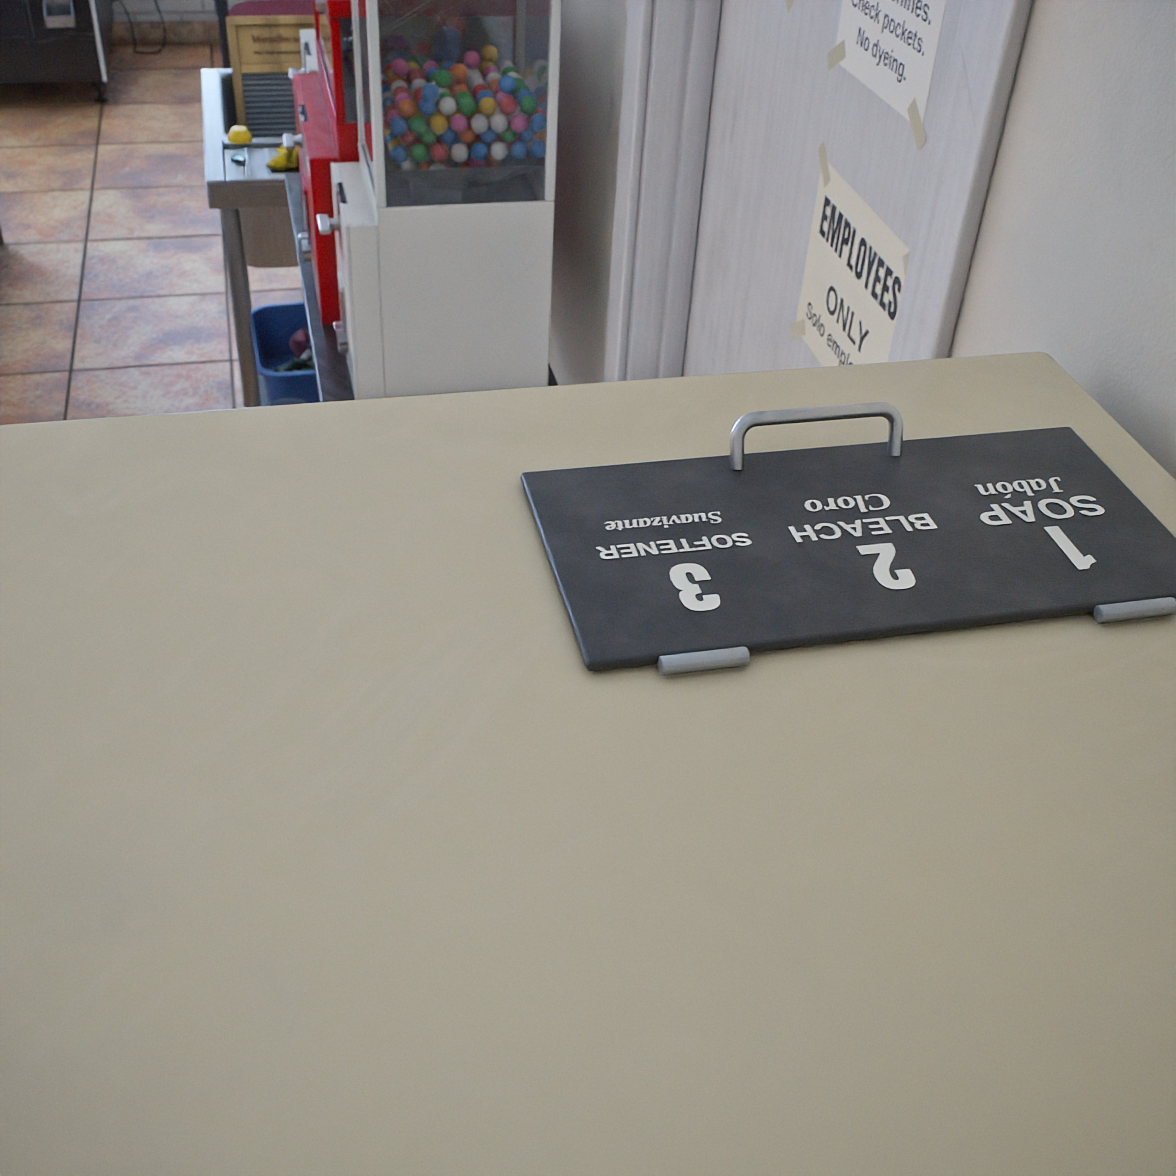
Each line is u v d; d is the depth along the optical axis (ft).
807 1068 1.477
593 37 6.620
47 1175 1.338
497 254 6.419
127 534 2.161
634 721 1.888
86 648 1.945
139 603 2.029
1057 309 2.999
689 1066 1.471
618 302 6.457
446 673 1.944
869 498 2.311
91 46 17.454
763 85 5.245
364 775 1.780
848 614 2.060
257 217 9.993
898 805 1.790
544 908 1.627
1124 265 2.751
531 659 1.978
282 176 9.118
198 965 1.538
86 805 1.714
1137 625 2.118
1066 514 2.302
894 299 4.344
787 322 5.256
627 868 1.682
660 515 2.239
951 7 3.819
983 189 3.211
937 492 2.337
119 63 19.658
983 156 3.158
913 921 1.641
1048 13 2.917
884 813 1.777
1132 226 2.713
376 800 1.747
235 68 10.626
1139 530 2.280
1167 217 2.607
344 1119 1.401
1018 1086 1.473
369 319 6.471
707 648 1.983
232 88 10.739
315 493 2.278
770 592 2.093
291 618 2.021
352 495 2.279
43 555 2.107
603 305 6.976
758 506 2.274
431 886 1.643
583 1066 1.464
